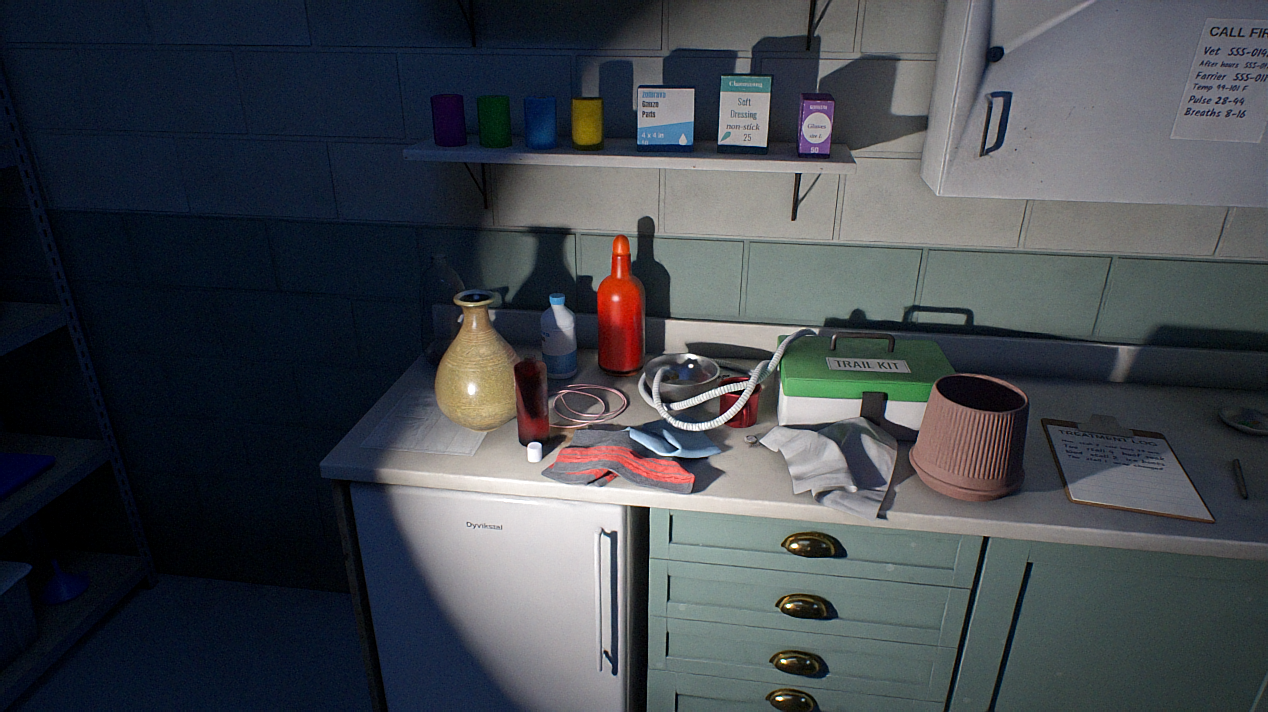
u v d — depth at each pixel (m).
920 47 1.642
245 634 2.365
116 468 2.362
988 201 1.748
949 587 1.483
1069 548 1.411
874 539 1.472
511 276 1.988
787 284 1.892
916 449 1.484
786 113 1.734
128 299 2.183
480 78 1.799
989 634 1.512
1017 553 1.431
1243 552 1.320
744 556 1.521
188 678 2.213
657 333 1.971
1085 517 1.376
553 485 1.468
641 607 1.937
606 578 1.572
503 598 1.633
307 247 2.037
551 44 1.746
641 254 1.915
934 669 1.566
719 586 1.569
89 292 2.192
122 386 2.310
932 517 1.379
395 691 1.795
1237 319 1.773
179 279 2.132
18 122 2.012
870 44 1.654
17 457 2.197
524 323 2.013
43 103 1.980
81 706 2.126
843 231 1.821
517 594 1.623
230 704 2.133
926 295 1.854
